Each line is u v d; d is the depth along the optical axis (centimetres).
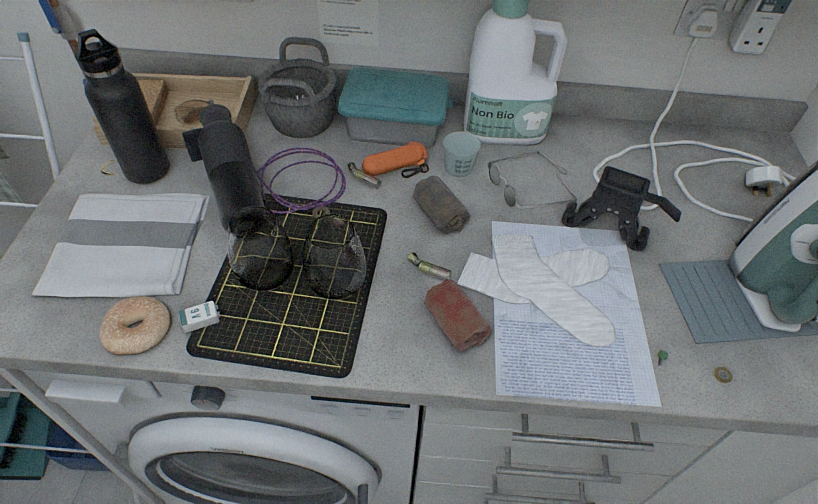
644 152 101.6
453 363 73.2
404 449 96.9
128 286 77.2
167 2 97.6
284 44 97.7
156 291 76.9
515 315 78.3
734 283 83.2
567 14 94.4
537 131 98.5
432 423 87.2
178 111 101.7
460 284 80.7
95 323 74.5
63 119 119.6
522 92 91.9
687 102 103.6
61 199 88.2
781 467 90.3
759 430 72.1
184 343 73.3
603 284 82.3
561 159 99.3
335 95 98.7
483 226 88.5
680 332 77.7
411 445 95.2
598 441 78.4
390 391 70.7
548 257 84.0
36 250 81.7
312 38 97.5
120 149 84.9
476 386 71.3
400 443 94.8
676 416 70.6
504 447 92.5
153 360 71.6
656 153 101.6
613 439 87.0
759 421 70.2
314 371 71.3
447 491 112.8
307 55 103.9
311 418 89.2
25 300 76.3
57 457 140.5
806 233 70.5
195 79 103.3
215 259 82.1
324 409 84.0
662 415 70.7
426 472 104.7
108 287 77.2
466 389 71.0
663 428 82.6
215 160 83.6
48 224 84.9
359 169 95.4
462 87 104.6
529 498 100.7
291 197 90.2
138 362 71.3
